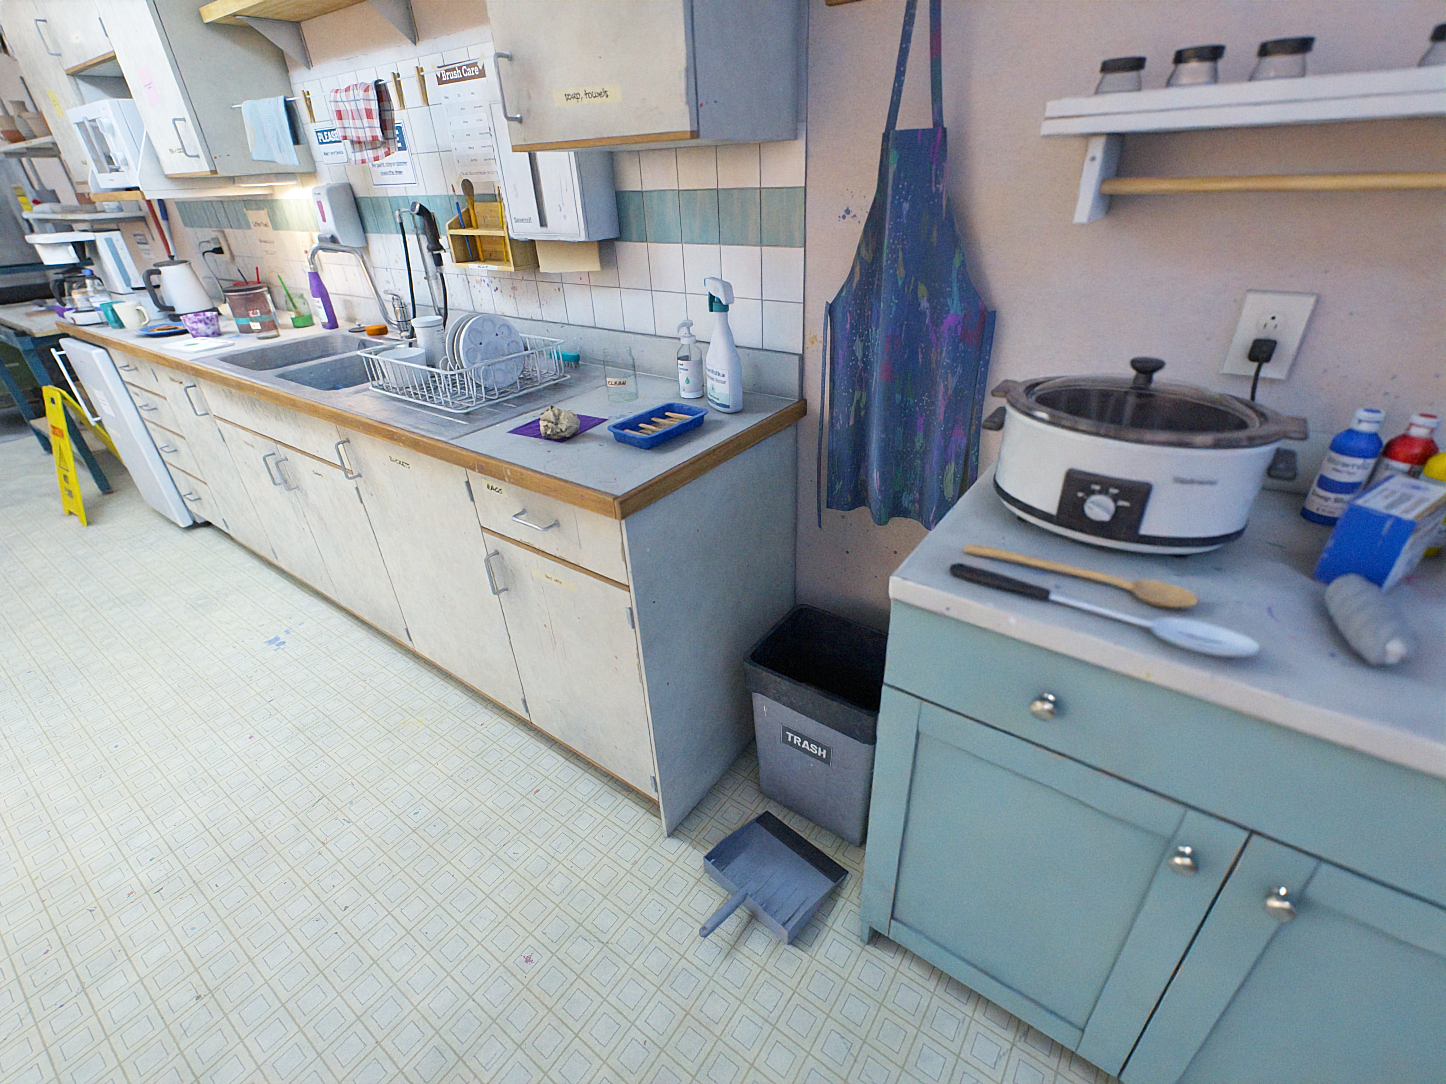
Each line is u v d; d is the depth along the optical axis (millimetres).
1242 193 938
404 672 2122
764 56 1129
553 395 1600
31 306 3682
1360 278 905
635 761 1487
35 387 4342
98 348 2648
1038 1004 1081
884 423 1318
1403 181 767
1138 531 842
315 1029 1234
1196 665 698
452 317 2143
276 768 1792
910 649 916
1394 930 695
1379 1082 786
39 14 2287
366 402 1630
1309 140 878
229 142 2059
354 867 1524
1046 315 1150
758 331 1500
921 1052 1166
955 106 1097
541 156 1506
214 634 2344
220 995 1293
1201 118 800
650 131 1079
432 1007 1260
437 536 1594
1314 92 738
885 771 1051
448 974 1311
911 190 1115
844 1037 1190
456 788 1710
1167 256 1018
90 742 1904
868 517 1548
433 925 1398
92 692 2095
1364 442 879
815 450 1556
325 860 1542
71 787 1762
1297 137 883
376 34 1826
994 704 872
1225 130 921
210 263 3119
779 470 1532
